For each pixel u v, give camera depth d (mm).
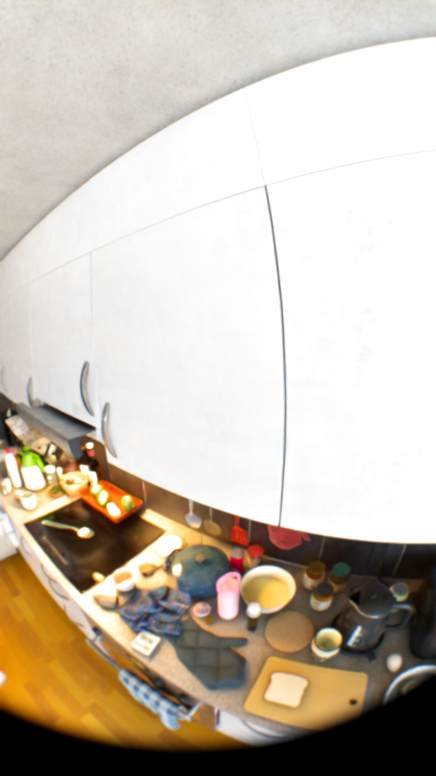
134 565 736
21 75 343
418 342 302
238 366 494
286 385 436
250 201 476
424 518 251
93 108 504
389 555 470
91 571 672
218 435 518
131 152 700
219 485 513
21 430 1676
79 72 383
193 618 482
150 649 350
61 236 952
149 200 646
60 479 1232
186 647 364
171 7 260
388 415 324
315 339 407
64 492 1233
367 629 246
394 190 314
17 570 1115
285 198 433
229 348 506
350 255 369
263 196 459
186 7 261
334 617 381
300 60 369
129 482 1216
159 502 1084
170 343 597
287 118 418
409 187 298
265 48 351
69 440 687
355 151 348
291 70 398
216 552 715
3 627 589
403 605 247
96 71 391
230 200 502
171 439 597
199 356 549
